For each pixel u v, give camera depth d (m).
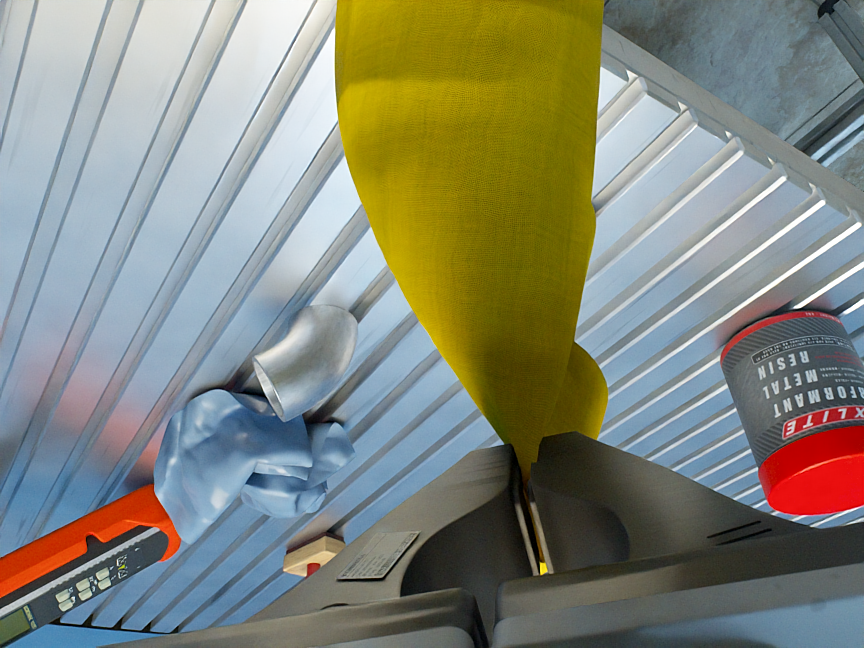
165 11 0.266
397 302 0.402
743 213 0.365
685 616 0.061
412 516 0.116
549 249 0.145
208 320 0.403
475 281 0.145
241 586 0.726
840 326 0.429
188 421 0.455
